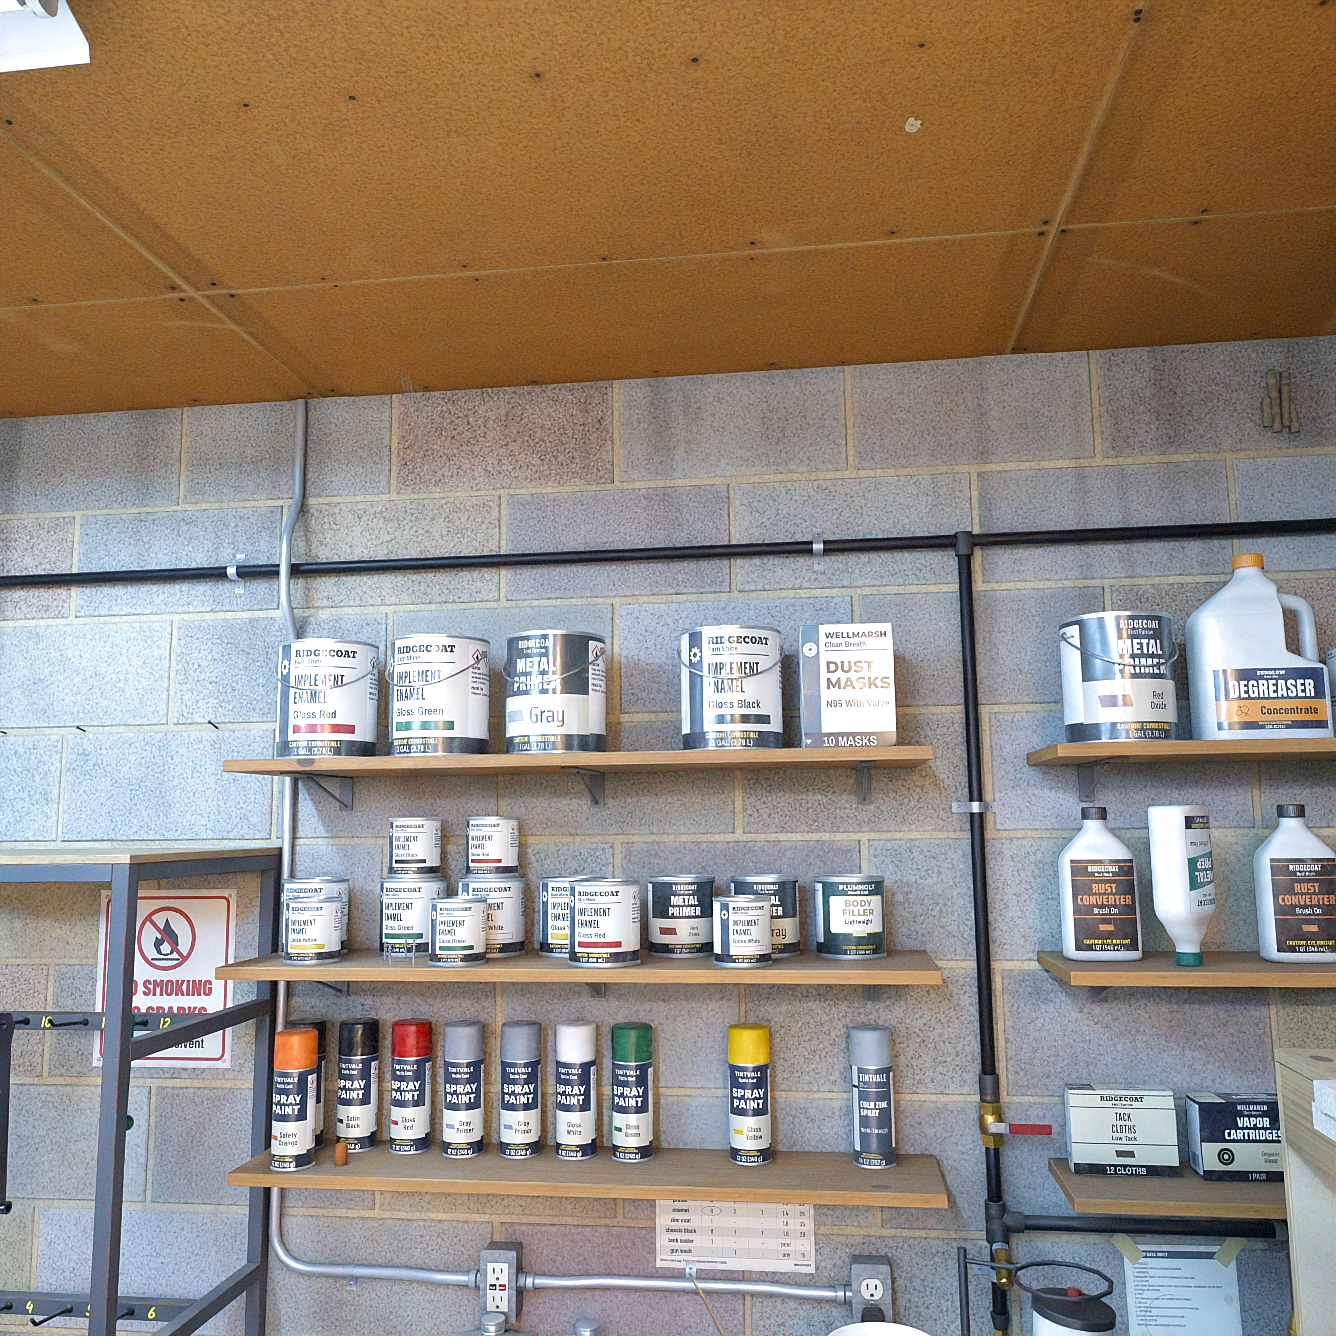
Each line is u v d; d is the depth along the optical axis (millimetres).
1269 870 1653
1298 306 1782
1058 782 1856
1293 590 1846
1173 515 1887
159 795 2059
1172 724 1677
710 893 1815
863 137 1327
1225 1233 1708
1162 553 1881
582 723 1786
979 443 1945
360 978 1702
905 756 1638
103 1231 1509
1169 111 1284
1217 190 1448
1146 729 1657
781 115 1283
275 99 1245
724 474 1998
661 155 1358
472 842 1853
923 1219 1796
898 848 1875
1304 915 1633
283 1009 1961
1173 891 1596
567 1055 1817
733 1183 1671
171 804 2054
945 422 1957
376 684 1918
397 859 1869
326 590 2068
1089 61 1200
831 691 1733
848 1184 1660
